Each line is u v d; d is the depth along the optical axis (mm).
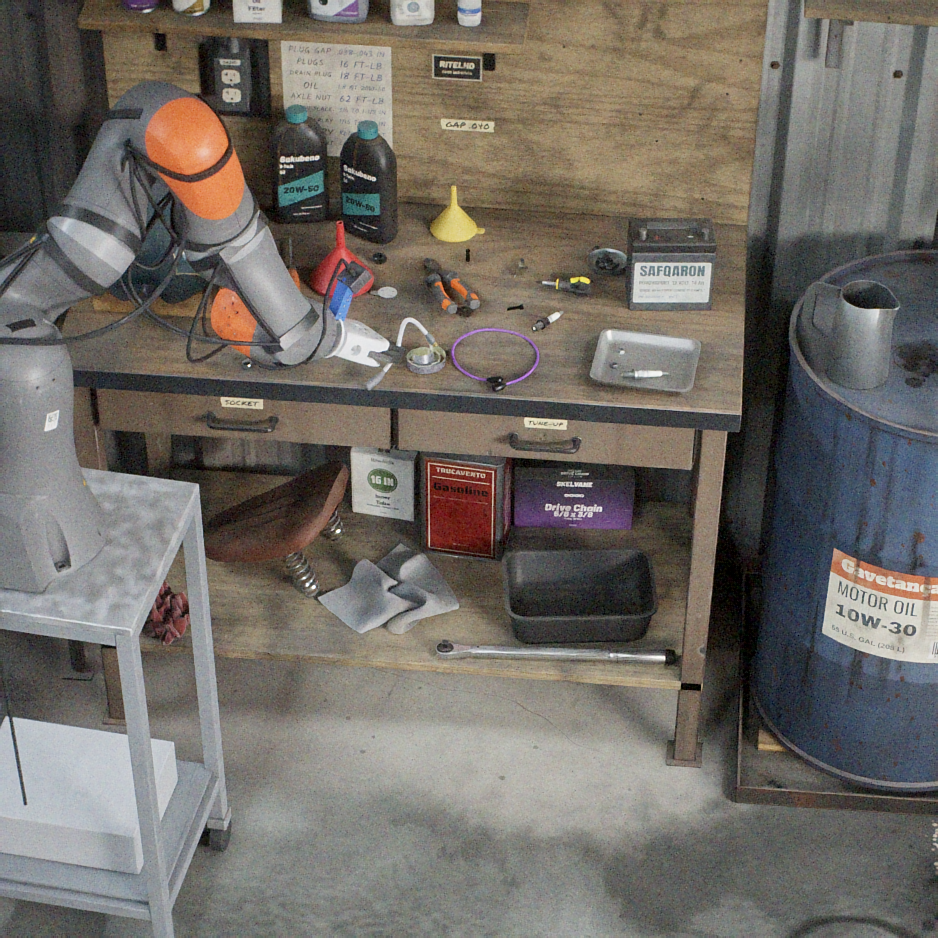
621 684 4769
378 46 4484
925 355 4431
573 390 4296
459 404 4293
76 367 4298
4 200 4828
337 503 4807
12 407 3687
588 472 5006
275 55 4511
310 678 5042
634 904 4627
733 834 4767
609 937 4566
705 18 4402
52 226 3696
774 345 4911
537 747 4921
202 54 4580
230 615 4847
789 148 4603
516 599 4907
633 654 4767
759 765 4900
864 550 4453
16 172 4784
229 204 3762
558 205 4692
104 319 4403
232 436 4395
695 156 4598
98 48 4582
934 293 4576
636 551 4902
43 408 3705
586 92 4521
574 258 4594
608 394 4291
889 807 4808
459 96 4545
